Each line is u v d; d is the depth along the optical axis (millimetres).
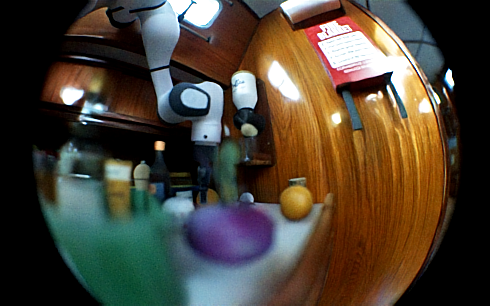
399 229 121
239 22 455
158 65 266
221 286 69
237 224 89
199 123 323
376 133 215
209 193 349
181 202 200
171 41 223
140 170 241
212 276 82
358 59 202
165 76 302
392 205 159
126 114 304
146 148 548
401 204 140
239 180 483
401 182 153
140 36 225
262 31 493
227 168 128
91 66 152
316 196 303
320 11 251
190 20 311
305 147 340
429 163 88
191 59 406
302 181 289
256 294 58
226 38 460
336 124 288
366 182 222
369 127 228
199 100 283
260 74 472
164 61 272
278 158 391
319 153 313
